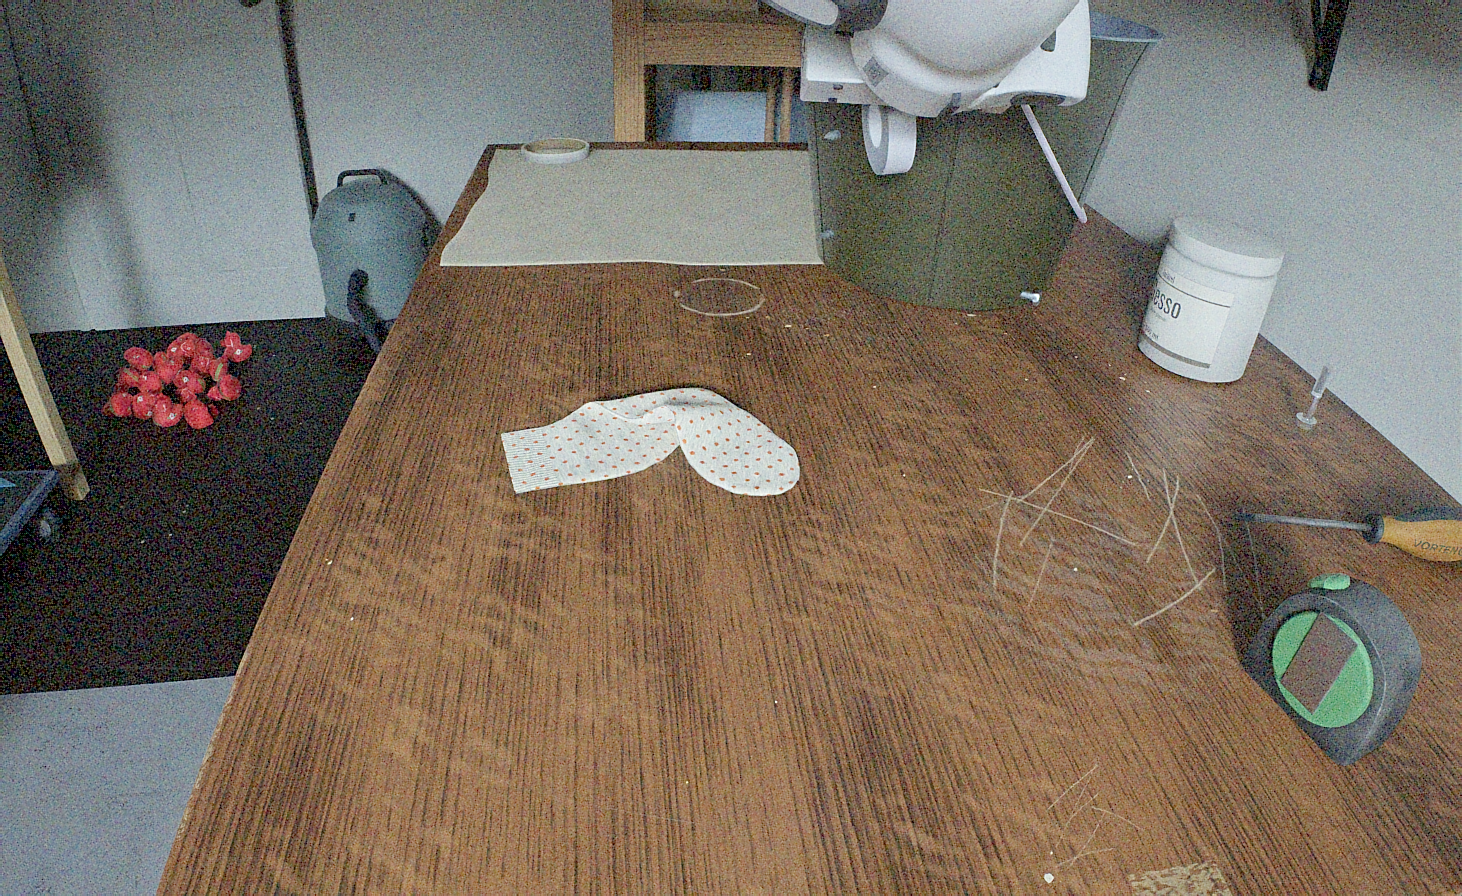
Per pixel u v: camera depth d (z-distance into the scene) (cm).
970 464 52.8
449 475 49.6
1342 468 54.3
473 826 31.0
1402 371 59.3
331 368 237.8
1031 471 52.4
